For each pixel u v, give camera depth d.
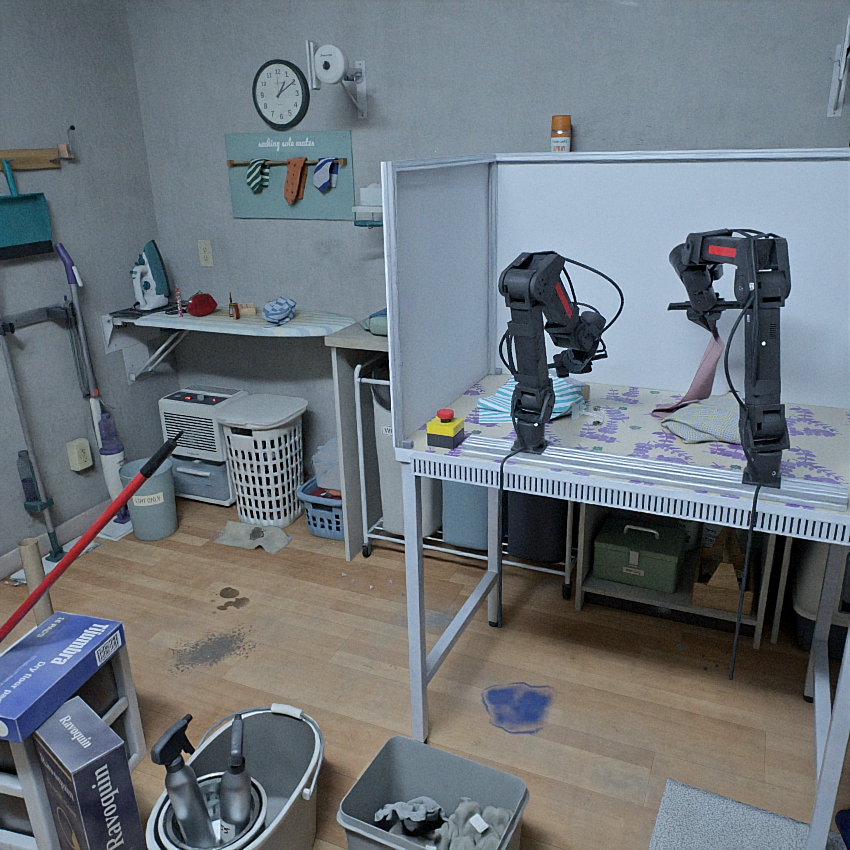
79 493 3.307
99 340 3.307
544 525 2.756
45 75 2.917
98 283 3.265
